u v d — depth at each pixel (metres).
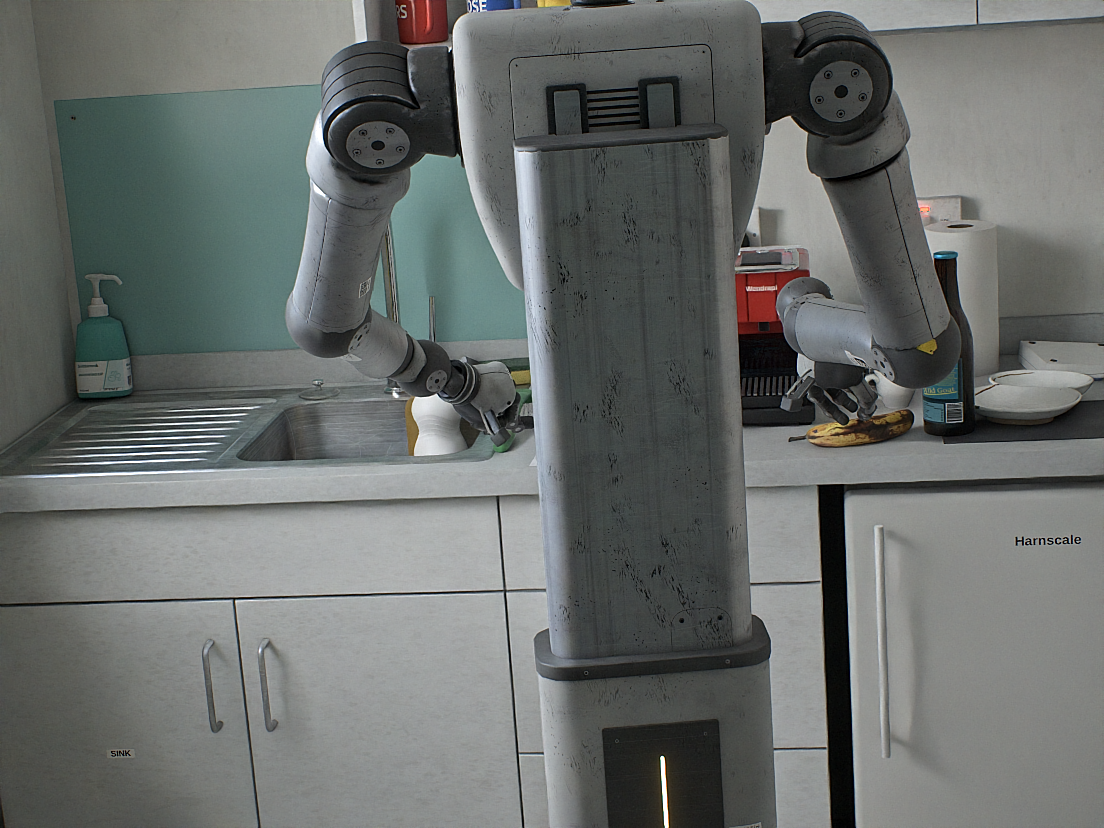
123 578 2.984
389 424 3.316
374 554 2.929
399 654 2.963
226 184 3.406
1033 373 3.058
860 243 2.176
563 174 1.893
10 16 3.287
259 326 3.461
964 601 2.839
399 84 2.050
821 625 2.877
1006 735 2.880
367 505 2.912
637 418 1.951
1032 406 2.926
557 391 1.942
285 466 2.935
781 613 2.879
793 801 2.948
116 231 3.449
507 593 2.920
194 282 3.455
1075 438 2.794
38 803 3.092
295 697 2.999
